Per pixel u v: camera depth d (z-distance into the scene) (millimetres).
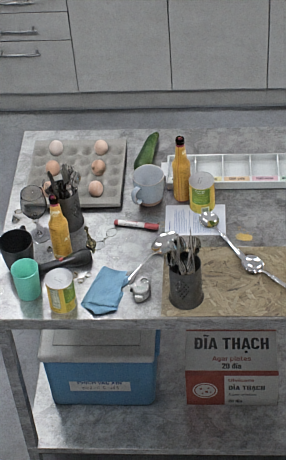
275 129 3132
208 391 3154
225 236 2779
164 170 2979
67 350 3058
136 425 3168
